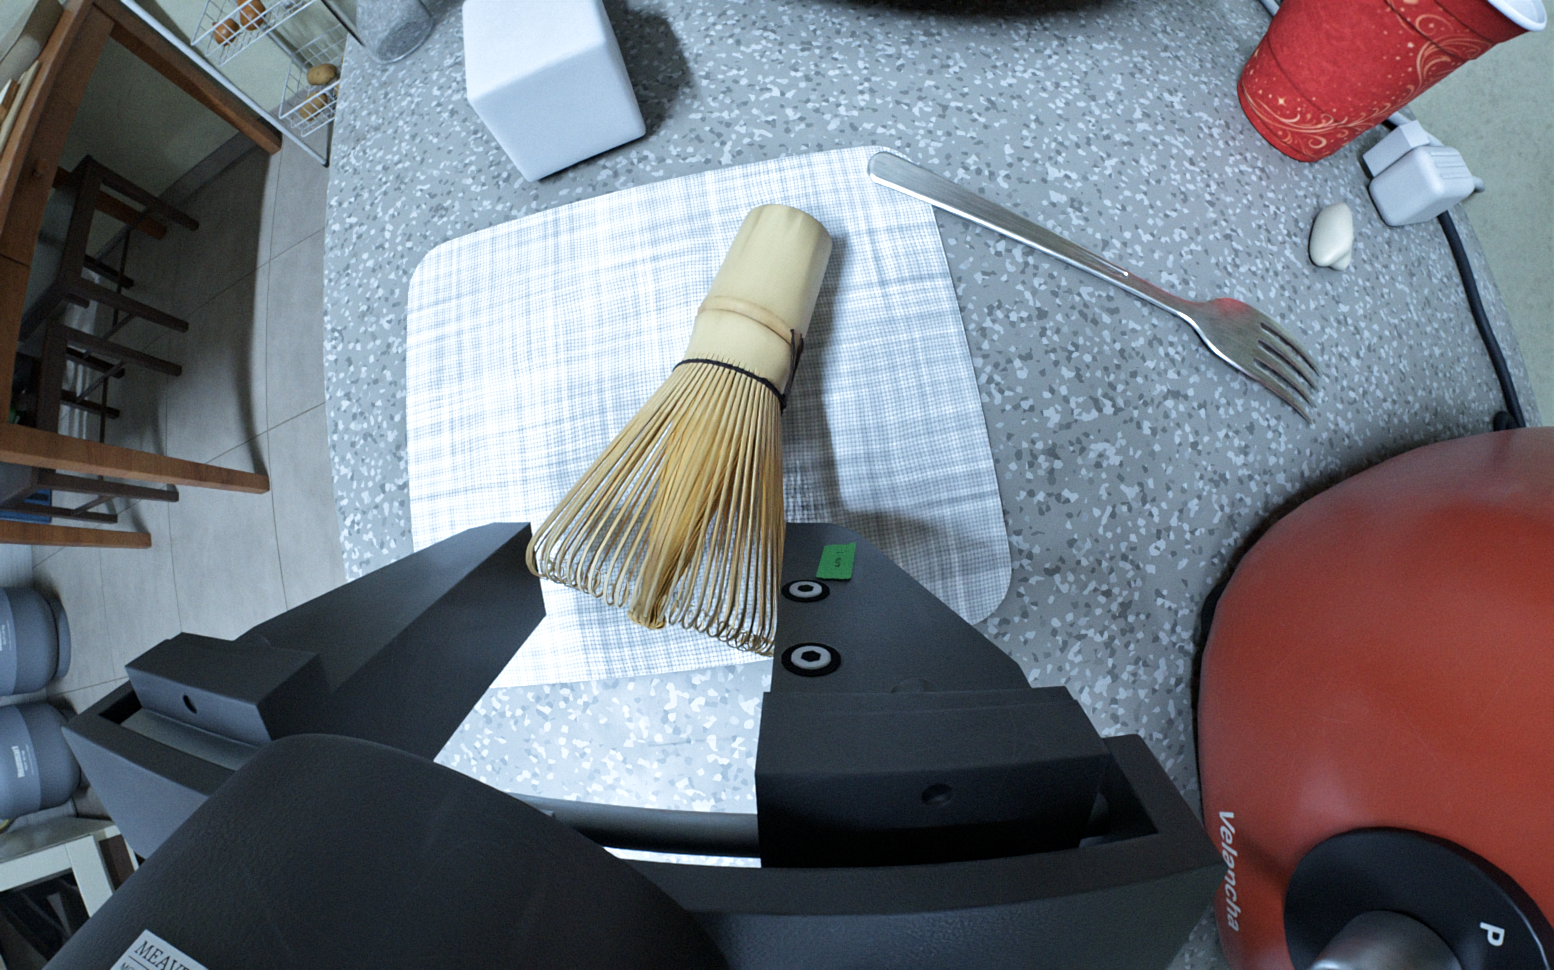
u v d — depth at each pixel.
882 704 0.060
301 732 0.059
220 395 1.154
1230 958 0.121
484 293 0.179
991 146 0.177
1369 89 0.119
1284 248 0.167
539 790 0.161
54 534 0.817
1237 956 0.116
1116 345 0.167
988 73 0.181
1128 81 0.178
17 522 0.714
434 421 0.175
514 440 0.172
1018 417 0.166
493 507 0.170
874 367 0.168
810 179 0.177
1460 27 0.078
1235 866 0.117
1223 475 0.160
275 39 0.970
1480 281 0.159
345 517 0.176
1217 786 0.127
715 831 0.057
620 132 0.174
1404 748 0.071
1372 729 0.080
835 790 0.051
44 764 0.871
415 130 0.194
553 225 0.181
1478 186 0.145
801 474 0.166
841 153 0.177
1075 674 0.156
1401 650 0.078
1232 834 0.119
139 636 1.099
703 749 0.160
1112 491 0.162
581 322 0.176
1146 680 0.154
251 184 1.238
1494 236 0.158
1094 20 0.182
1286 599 0.114
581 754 0.162
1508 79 0.117
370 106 0.199
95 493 0.875
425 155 0.192
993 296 0.171
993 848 0.053
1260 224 0.168
